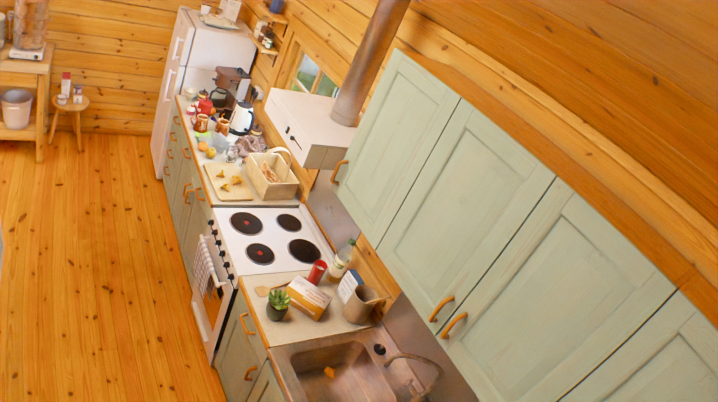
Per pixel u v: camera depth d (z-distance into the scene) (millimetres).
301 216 2532
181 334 2518
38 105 2831
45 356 1971
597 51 784
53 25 2976
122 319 2406
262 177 2472
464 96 1289
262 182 2478
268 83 3063
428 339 1760
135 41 3452
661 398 749
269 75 3097
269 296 1793
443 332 1239
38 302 2201
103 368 2096
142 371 2197
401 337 1896
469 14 1289
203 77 3177
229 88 3087
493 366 1134
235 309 2028
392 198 1506
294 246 2274
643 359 796
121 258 2777
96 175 3319
